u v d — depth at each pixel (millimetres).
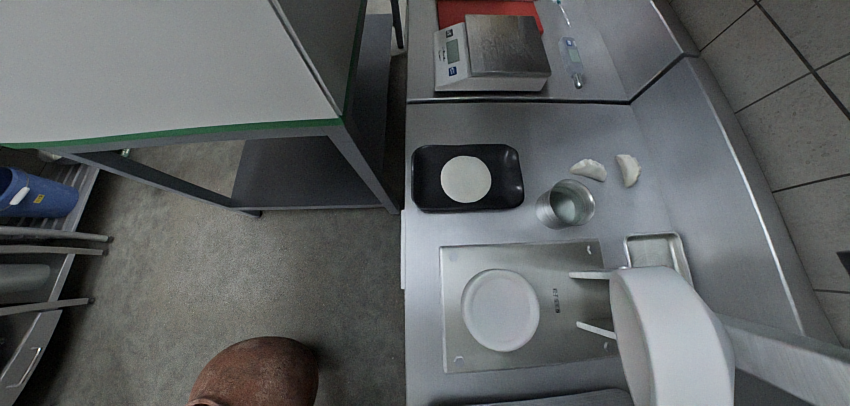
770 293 271
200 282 1106
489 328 323
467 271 382
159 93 303
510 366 337
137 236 1169
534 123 501
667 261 410
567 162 473
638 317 133
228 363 628
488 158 458
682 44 394
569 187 412
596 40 594
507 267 385
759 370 105
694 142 382
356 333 1059
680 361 110
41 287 898
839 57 230
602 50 582
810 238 259
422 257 409
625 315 195
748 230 301
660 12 423
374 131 1134
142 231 1179
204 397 522
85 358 953
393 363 1023
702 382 103
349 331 1061
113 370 944
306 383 717
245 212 1107
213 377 592
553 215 381
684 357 110
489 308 333
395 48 1630
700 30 386
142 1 185
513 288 341
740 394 295
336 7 366
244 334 1038
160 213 1217
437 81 502
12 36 200
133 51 232
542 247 396
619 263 409
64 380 919
